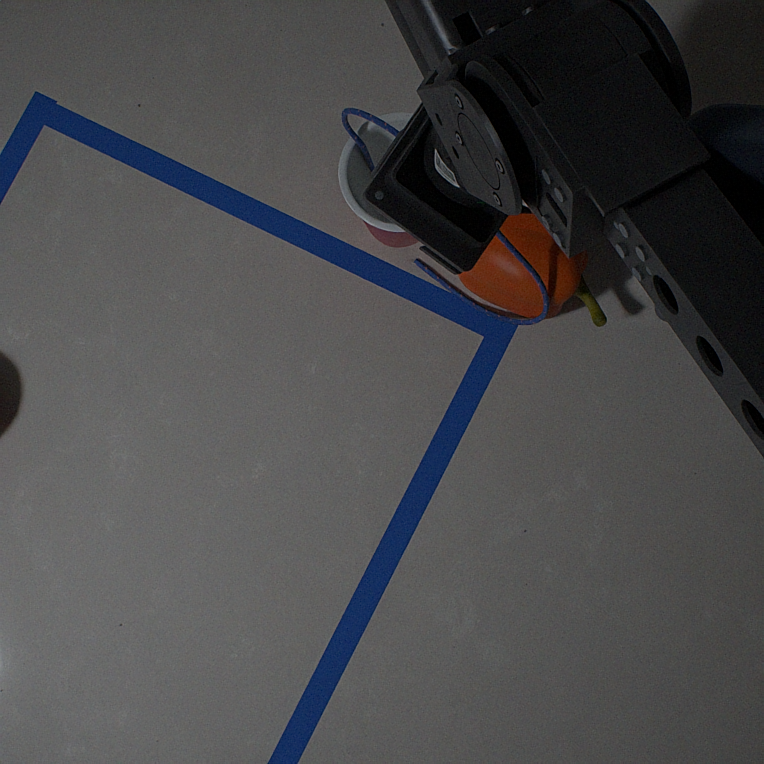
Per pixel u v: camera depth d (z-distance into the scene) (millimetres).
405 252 802
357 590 771
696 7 824
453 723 760
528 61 398
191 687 764
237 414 788
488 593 771
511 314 796
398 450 784
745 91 816
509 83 392
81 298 799
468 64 417
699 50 820
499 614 769
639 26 404
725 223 379
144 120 816
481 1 458
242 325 796
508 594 771
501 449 783
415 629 768
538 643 766
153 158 812
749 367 361
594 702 761
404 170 578
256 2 827
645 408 787
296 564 774
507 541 775
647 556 773
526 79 395
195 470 783
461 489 780
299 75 820
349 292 799
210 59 822
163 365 793
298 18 825
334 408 788
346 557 774
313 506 779
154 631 769
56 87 820
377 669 765
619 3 410
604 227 416
